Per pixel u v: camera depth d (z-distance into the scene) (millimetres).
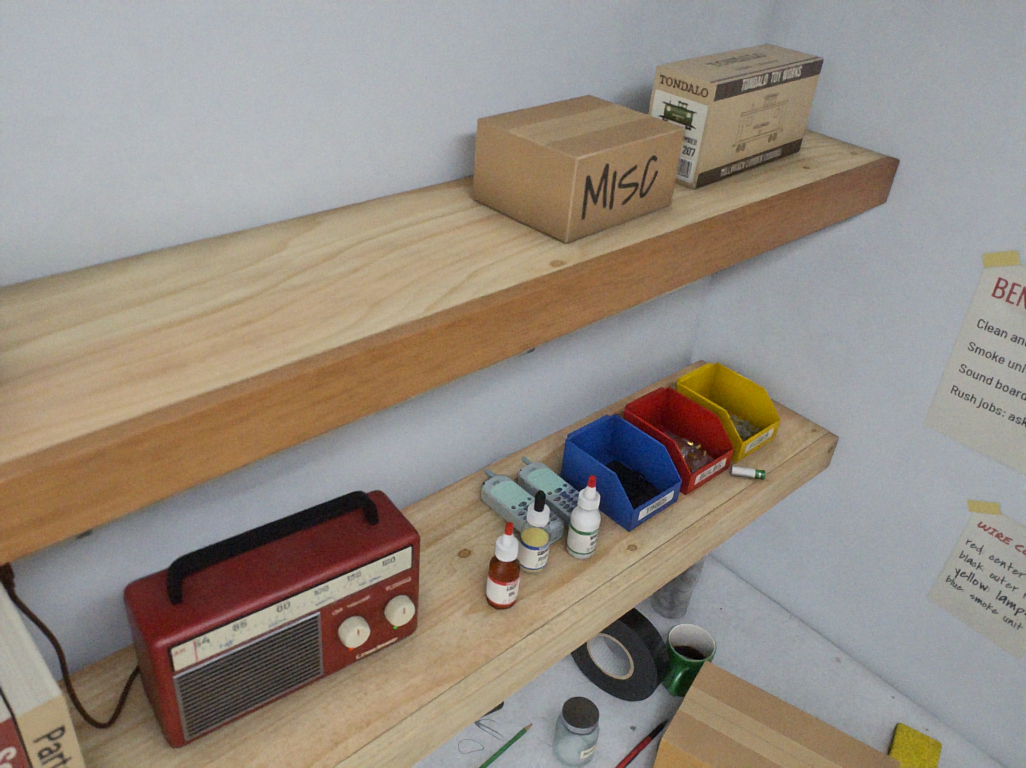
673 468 1244
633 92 1161
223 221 840
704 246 966
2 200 700
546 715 1407
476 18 932
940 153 1176
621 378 1479
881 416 1367
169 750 879
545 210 892
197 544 1007
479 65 964
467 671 988
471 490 1245
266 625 853
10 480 537
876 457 1396
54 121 699
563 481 1243
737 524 1294
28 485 547
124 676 945
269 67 800
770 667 1525
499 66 984
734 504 1267
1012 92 1089
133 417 596
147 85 735
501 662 1002
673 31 1159
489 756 1339
